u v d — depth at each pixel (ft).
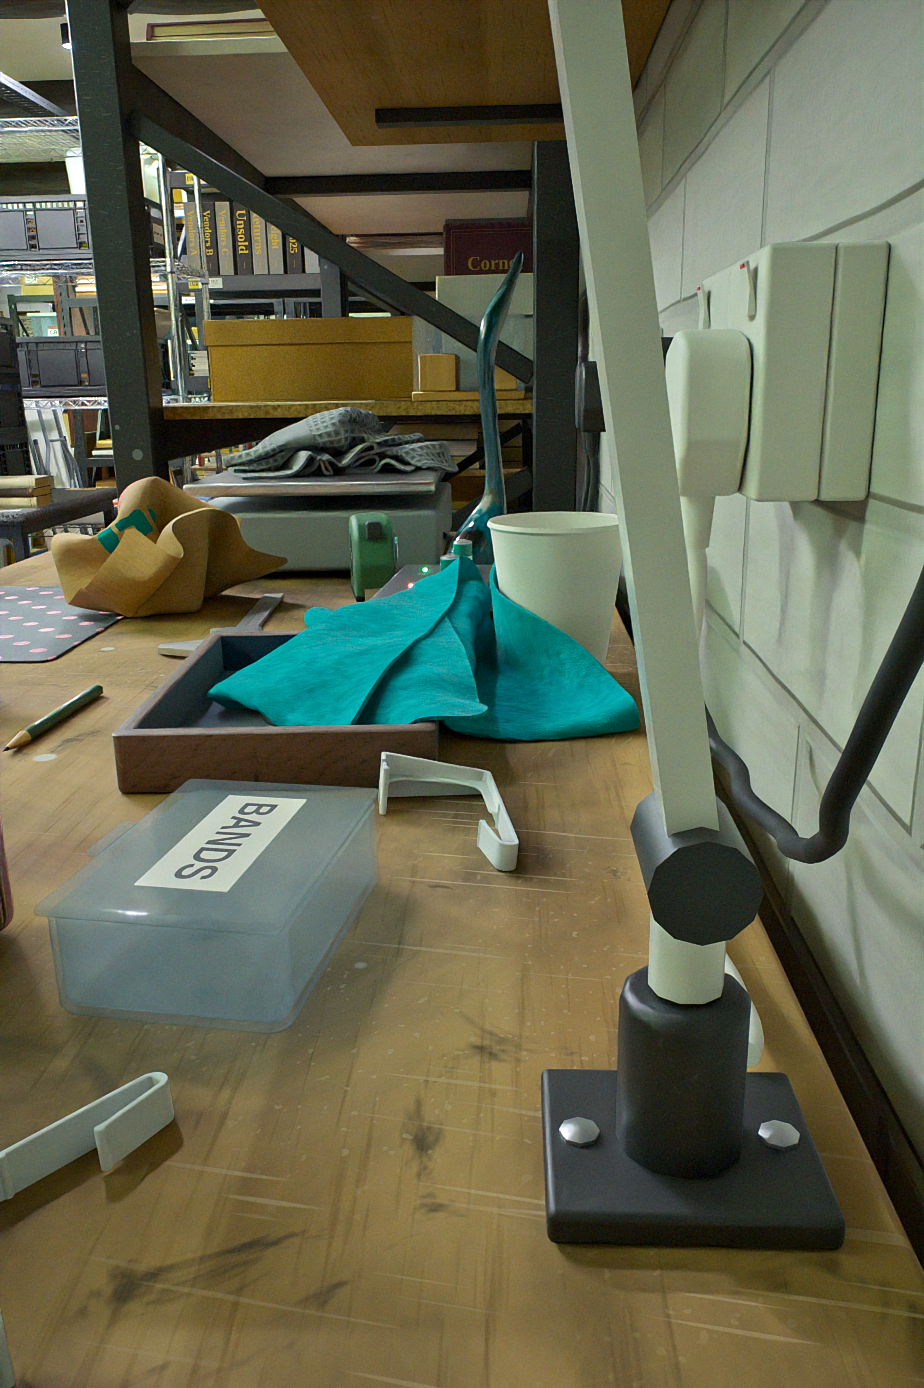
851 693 1.165
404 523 3.165
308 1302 0.680
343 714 1.649
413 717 1.560
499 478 2.982
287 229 4.349
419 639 1.888
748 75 1.662
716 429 1.118
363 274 4.383
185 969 1.074
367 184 6.806
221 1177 0.789
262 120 5.381
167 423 4.862
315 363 5.207
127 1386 0.625
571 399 4.422
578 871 1.274
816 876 1.302
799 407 1.083
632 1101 0.750
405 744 1.521
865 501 1.117
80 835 1.404
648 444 0.621
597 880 1.250
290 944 1.119
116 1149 0.798
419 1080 0.896
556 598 1.973
